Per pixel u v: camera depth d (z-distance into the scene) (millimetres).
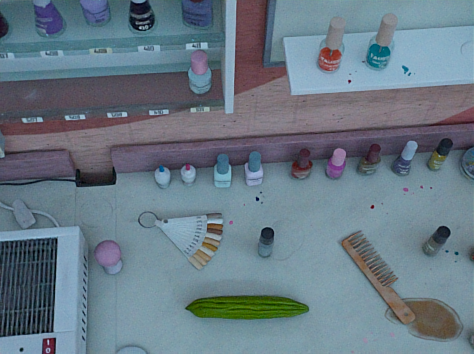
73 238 1023
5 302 973
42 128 1071
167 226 1114
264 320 1056
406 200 1165
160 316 1056
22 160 1109
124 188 1165
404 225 1142
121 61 913
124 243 1115
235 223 1136
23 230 1028
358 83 866
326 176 1185
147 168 1171
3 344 943
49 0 734
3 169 1129
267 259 1106
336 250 1116
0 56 763
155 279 1085
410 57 888
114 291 1074
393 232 1135
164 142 1143
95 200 1152
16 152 1129
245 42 926
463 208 1160
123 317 1054
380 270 1101
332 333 1048
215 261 1102
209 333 1044
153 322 1051
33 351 939
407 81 869
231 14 736
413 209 1157
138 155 1128
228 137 1148
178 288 1078
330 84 864
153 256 1104
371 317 1062
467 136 1173
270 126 1128
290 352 1033
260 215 1145
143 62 919
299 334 1046
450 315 1065
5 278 1021
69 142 1116
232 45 783
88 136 1104
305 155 1112
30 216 1119
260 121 1111
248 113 1086
